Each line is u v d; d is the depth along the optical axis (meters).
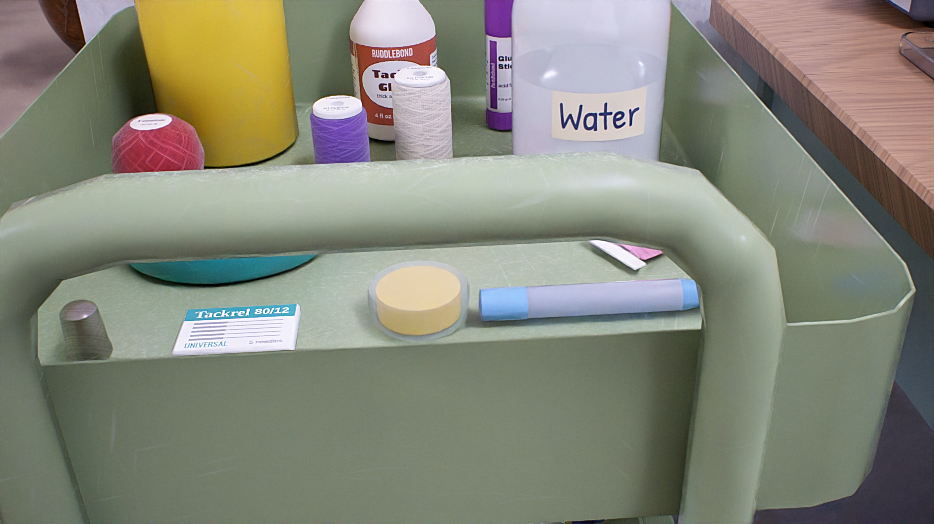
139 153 0.482
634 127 0.464
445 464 0.292
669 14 0.455
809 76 0.505
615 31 0.571
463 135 0.583
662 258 0.451
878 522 0.947
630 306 0.400
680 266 0.241
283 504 0.297
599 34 0.569
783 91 0.531
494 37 0.557
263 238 0.225
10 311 0.231
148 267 0.436
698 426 0.270
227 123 0.531
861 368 0.285
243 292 0.434
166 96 0.531
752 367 0.252
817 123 0.487
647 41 0.446
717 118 0.484
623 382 0.280
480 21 0.612
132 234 0.222
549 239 0.233
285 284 0.439
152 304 0.427
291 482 0.292
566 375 0.278
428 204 0.223
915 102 0.469
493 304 0.397
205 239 0.224
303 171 0.228
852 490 0.313
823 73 0.508
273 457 0.287
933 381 0.444
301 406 0.278
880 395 0.298
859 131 0.444
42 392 0.256
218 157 0.540
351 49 0.557
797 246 0.386
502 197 0.224
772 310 0.245
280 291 0.434
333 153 0.511
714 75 0.485
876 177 0.426
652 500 0.305
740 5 0.621
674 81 0.563
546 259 0.452
